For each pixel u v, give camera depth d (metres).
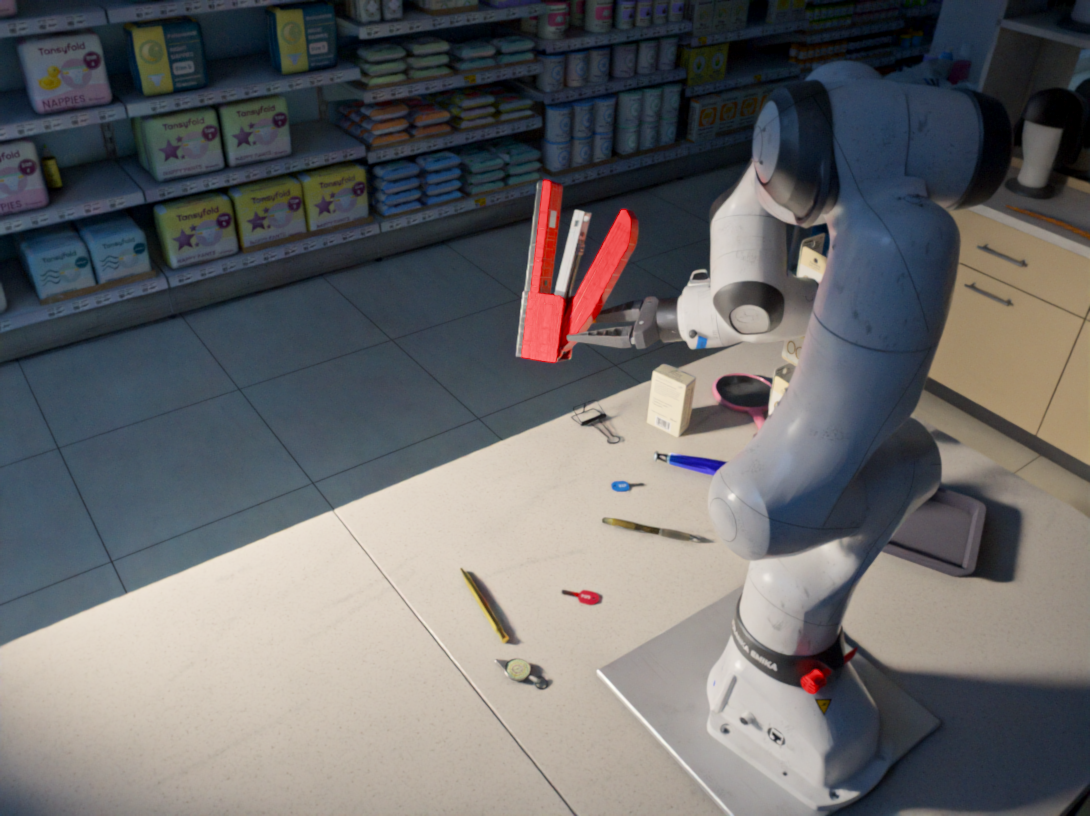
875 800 1.008
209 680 1.109
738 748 1.036
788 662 0.982
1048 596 1.267
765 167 0.780
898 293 0.731
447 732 1.063
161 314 3.544
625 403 1.615
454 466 1.458
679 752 1.040
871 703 1.019
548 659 1.154
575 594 1.242
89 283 3.322
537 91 4.232
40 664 1.118
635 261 4.106
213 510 2.694
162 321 3.556
